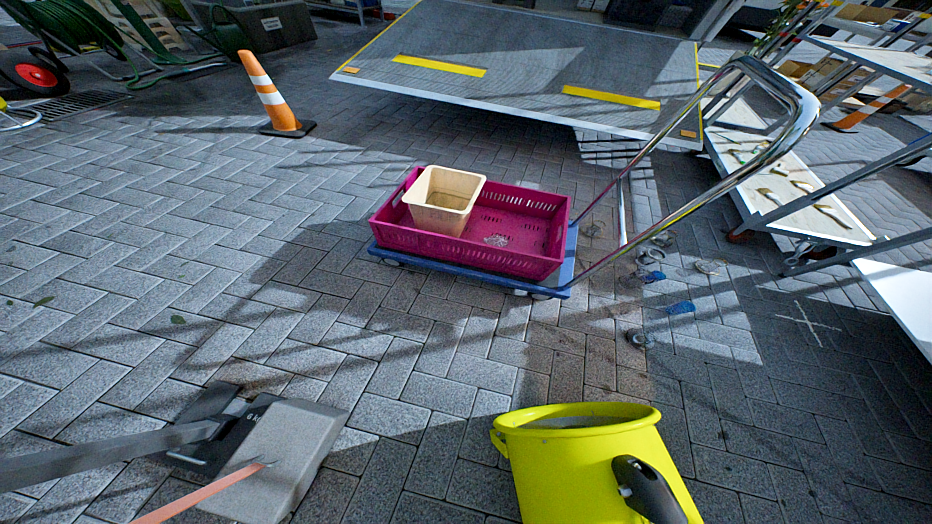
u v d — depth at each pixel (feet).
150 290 2.969
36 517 1.835
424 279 3.405
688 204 1.485
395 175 4.758
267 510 1.674
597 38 6.028
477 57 5.367
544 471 1.471
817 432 2.686
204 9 7.237
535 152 5.786
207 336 2.704
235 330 2.767
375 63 5.070
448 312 3.140
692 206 1.470
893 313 2.916
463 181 2.968
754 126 6.396
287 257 3.412
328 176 4.553
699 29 6.307
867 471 2.508
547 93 4.897
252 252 3.412
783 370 3.080
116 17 6.695
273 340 2.739
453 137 5.857
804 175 4.982
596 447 1.430
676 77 5.404
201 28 7.244
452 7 6.393
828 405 2.870
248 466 1.653
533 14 6.511
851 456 2.576
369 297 3.159
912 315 2.905
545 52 5.606
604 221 4.503
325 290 3.164
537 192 3.146
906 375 3.193
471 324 3.069
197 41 7.245
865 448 2.634
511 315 3.193
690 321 3.390
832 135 8.310
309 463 1.845
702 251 4.258
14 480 1.081
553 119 4.569
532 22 6.237
